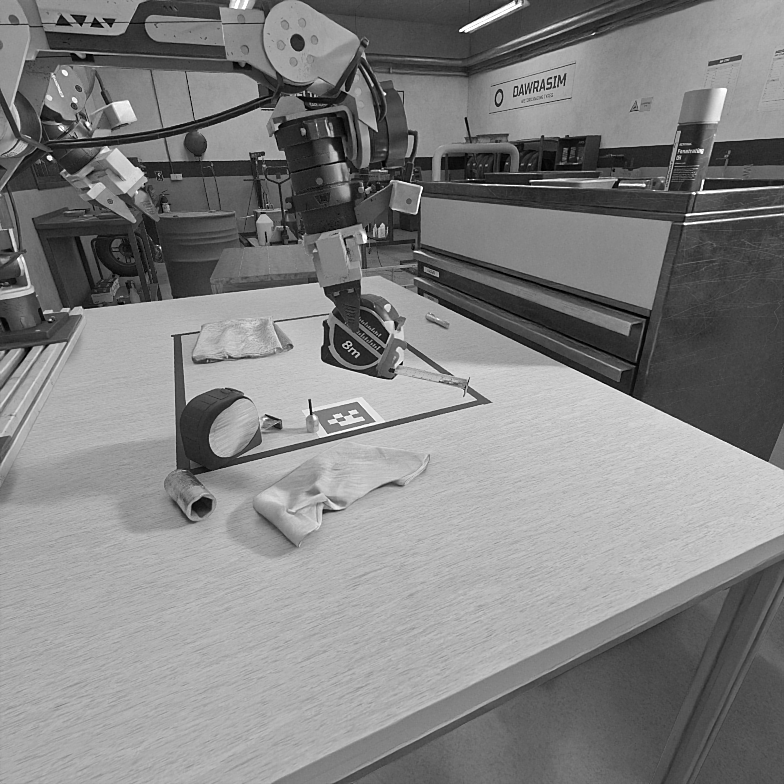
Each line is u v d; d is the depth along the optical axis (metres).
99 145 0.423
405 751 0.342
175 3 0.348
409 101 8.906
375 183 6.836
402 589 0.397
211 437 0.540
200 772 0.280
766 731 1.068
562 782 0.988
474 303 1.226
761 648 1.247
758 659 1.220
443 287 1.395
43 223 3.194
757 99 4.806
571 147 7.124
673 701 1.130
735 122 5.028
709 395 0.896
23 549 0.450
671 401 0.856
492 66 8.453
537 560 0.422
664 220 0.720
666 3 5.399
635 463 0.554
